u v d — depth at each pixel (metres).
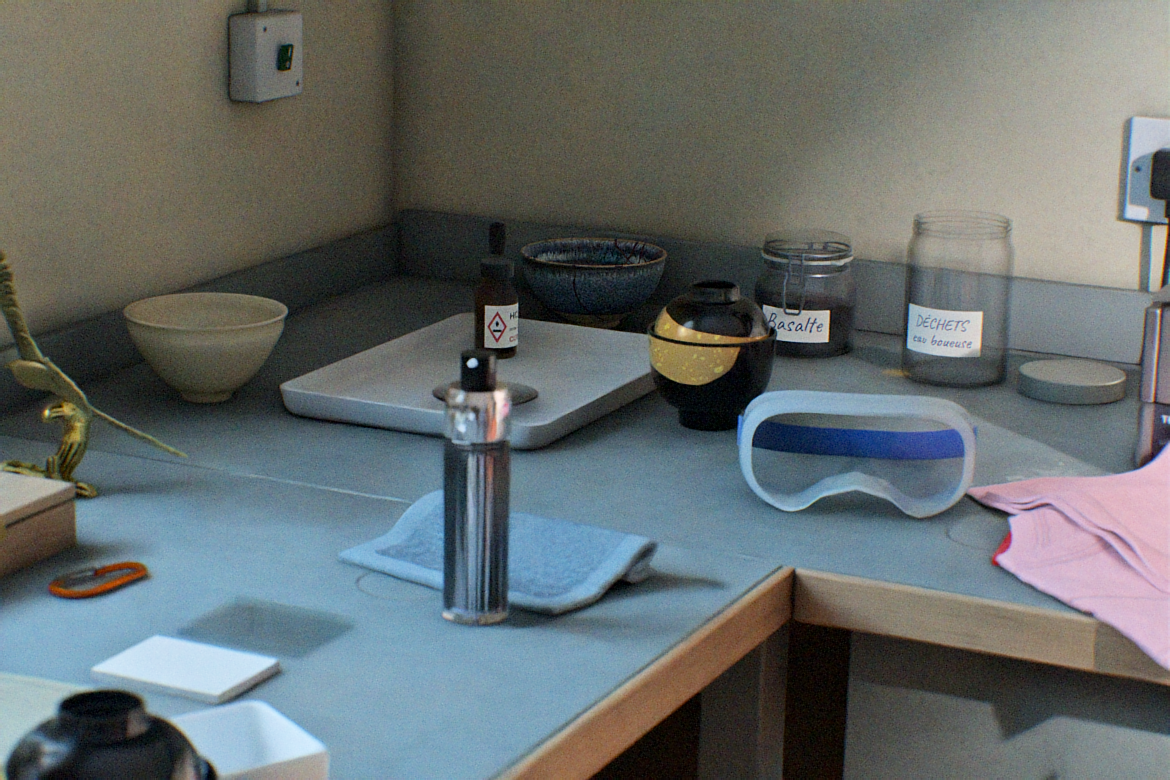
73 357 1.987
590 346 2.129
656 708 1.429
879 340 2.206
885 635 1.582
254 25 2.137
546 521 1.607
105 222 2.030
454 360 2.087
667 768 2.433
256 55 2.143
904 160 2.206
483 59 2.362
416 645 1.452
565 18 2.317
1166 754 1.564
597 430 1.904
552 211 2.363
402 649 1.445
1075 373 2.039
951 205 2.197
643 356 2.107
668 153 2.301
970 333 2.037
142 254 2.080
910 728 1.634
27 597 1.516
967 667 1.609
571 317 2.215
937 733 1.627
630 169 2.320
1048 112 2.143
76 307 2.010
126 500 1.708
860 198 2.231
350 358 2.013
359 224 2.384
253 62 2.145
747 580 1.575
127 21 2.023
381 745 1.308
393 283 2.388
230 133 2.173
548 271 2.186
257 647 1.443
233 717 1.234
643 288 2.199
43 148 1.948
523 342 2.150
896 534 1.672
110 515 1.675
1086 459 1.856
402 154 2.420
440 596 1.534
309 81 2.275
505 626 1.485
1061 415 1.975
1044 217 2.163
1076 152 2.140
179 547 1.614
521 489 1.753
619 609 1.518
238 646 1.444
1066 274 2.165
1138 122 2.102
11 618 1.480
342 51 2.319
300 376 1.951
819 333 2.128
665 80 2.287
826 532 1.673
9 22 1.893
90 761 1.041
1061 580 1.570
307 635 1.463
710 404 1.882
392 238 2.410
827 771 2.360
